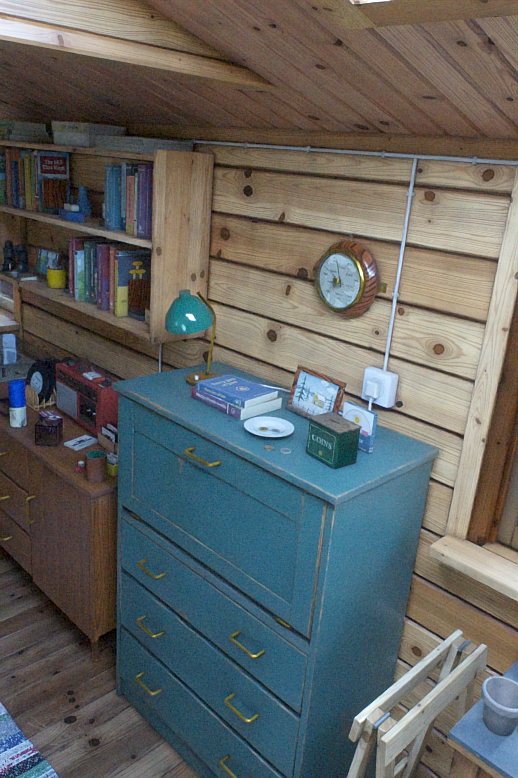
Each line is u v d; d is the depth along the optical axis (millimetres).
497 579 1462
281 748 1633
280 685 1591
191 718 1914
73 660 2360
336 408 1642
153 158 1878
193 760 1973
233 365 2116
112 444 2281
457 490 1593
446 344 1557
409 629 1793
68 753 2001
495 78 1092
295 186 1799
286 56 1259
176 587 1845
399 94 1293
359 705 1730
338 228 1721
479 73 1091
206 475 1651
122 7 1165
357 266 1645
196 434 1643
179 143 2007
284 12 1074
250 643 1646
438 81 1171
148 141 1929
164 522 1821
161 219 1932
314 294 1820
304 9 1058
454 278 1512
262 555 1551
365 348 1750
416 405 1648
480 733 1195
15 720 2099
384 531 1545
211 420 1658
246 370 2076
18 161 2537
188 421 1643
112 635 2496
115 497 2111
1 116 2884
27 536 2465
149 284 2254
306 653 1503
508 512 1577
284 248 1868
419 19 941
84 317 2730
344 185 1683
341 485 1379
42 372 2608
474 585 1622
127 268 2185
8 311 3368
